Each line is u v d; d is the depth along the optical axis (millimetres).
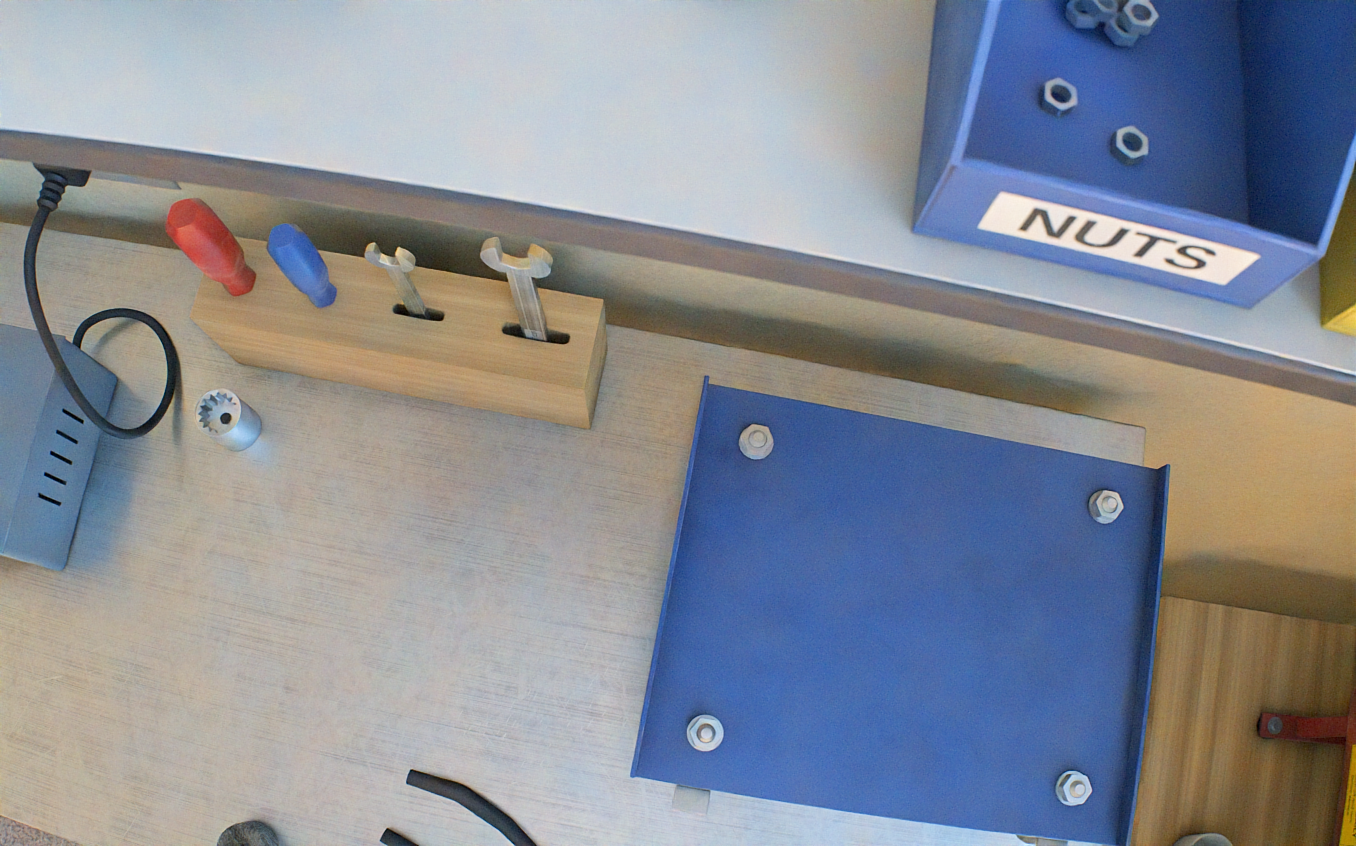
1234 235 258
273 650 702
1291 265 265
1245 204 300
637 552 732
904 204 298
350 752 688
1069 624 642
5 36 300
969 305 299
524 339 666
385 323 664
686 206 294
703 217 293
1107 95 307
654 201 294
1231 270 275
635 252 306
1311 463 866
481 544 728
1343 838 975
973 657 634
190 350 752
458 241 753
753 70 306
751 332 825
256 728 689
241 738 686
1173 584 1458
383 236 766
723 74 305
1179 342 294
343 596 714
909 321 749
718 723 609
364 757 688
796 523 650
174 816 670
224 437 700
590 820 686
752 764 613
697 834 687
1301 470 889
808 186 297
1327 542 1101
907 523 653
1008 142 300
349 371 716
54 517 683
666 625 631
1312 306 297
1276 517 1044
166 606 705
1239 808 1168
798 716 621
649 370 764
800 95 305
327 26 304
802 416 667
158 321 756
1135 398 805
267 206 746
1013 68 307
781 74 306
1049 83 301
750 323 808
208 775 678
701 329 838
